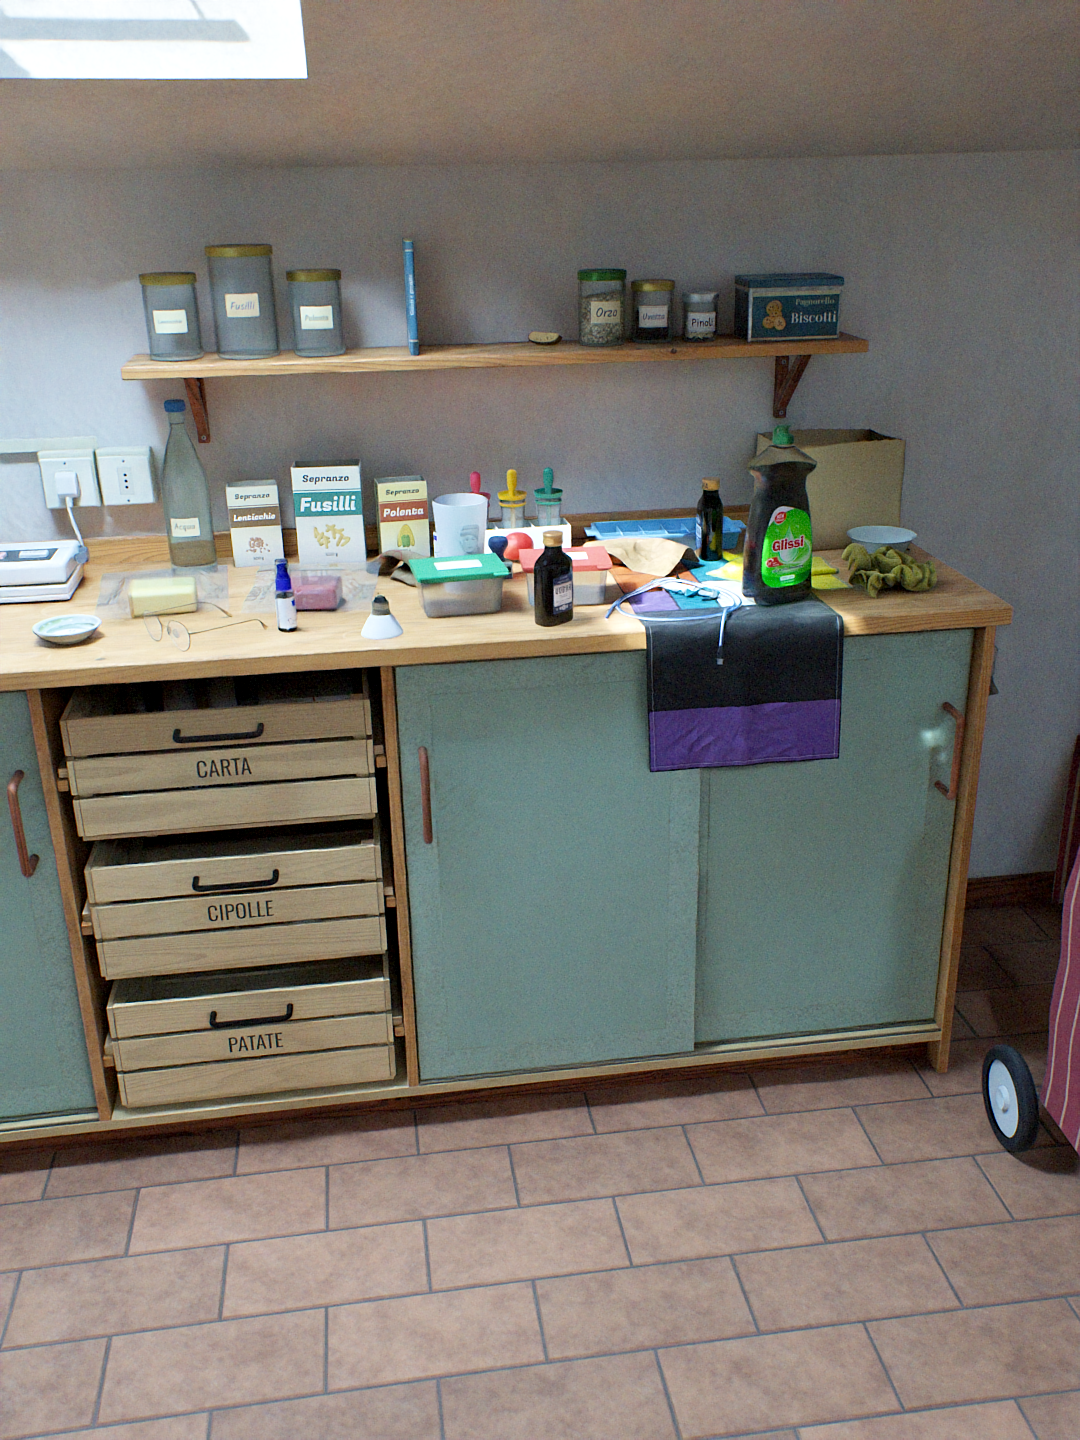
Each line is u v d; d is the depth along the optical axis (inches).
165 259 88.69
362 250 90.22
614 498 99.03
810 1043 93.68
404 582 89.41
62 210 86.78
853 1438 69.23
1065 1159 87.91
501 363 87.68
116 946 83.22
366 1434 69.89
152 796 79.92
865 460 93.00
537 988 88.96
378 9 68.51
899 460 93.54
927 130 89.17
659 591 86.43
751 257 94.08
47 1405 72.03
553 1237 82.17
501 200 90.33
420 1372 73.32
